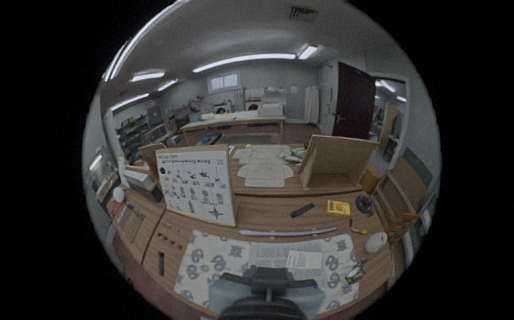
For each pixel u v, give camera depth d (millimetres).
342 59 1584
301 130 3911
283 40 1495
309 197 523
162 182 423
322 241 325
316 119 4083
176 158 386
